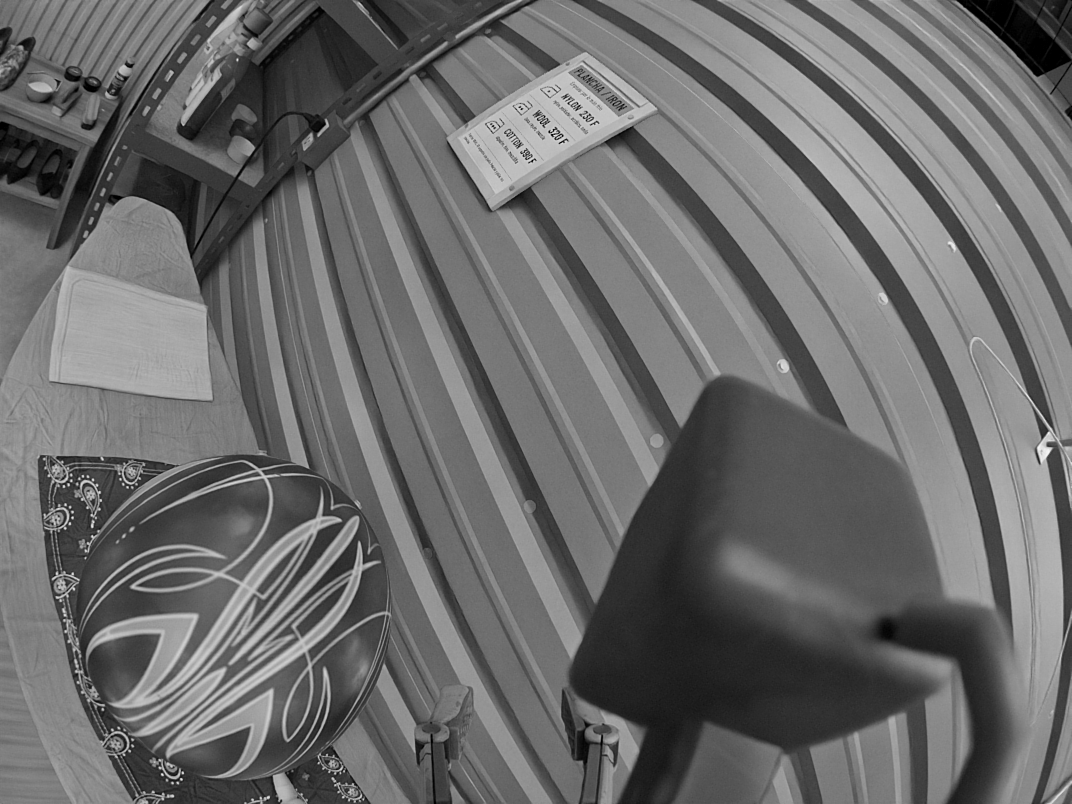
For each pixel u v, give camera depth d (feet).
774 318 1.104
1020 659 0.427
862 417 0.933
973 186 0.698
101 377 0.958
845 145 0.960
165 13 1.714
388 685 1.535
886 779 0.613
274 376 1.963
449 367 1.541
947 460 0.778
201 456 1.308
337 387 1.728
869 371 0.926
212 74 1.363
